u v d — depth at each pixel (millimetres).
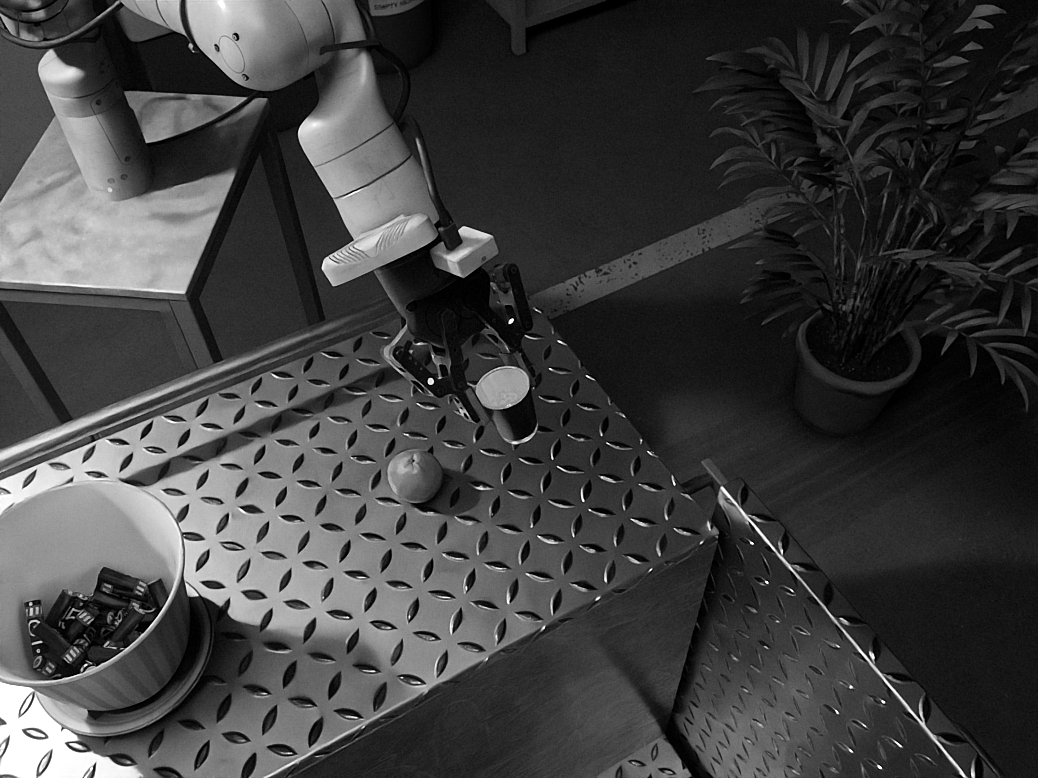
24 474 1094
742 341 2553
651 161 2999
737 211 2855
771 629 1061
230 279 2708
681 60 3313
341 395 1158
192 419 1138
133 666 822
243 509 1063
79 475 1093
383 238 709
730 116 3127
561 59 3325
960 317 1863
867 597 2110
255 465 1098
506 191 2923
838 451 2340
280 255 2764
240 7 670
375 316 1136
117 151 1353
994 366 2493
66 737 915
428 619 983
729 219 2835
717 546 1094
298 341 1106
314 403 1151
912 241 1998
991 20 3447
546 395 1155
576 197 2904
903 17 1524
